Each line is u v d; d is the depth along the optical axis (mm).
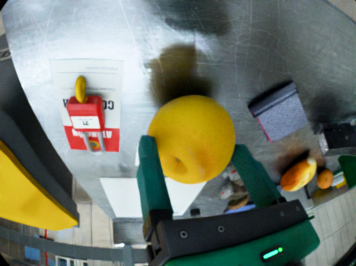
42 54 138
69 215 438
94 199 429
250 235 92
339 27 141
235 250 82
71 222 464
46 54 139
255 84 210
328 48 168
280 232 98
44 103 184
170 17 139
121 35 145
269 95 221
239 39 162
